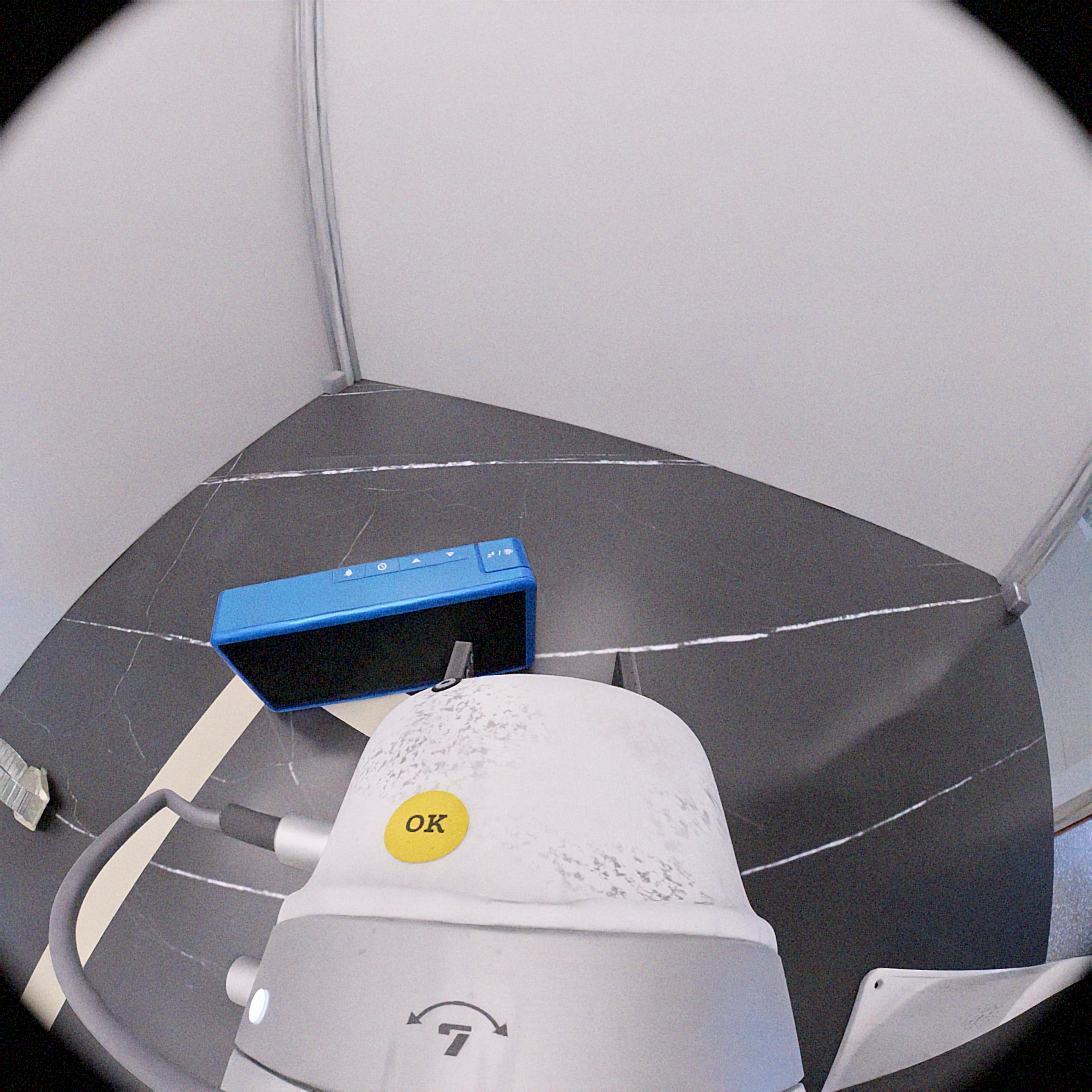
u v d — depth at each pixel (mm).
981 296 169
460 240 302
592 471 336
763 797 177
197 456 312
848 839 158
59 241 134
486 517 299
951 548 284
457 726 74
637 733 76
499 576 176
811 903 140
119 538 260
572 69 185
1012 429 204
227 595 164
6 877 91
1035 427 192
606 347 321
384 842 55
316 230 319
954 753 179
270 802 167
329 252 333
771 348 267
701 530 296
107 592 240
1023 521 233
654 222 243
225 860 144
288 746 187
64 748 159
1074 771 418
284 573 261
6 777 109
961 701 201
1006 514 240
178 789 162
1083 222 91
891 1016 87
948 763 176
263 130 221
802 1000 109
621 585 263
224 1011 95
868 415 262
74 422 199
